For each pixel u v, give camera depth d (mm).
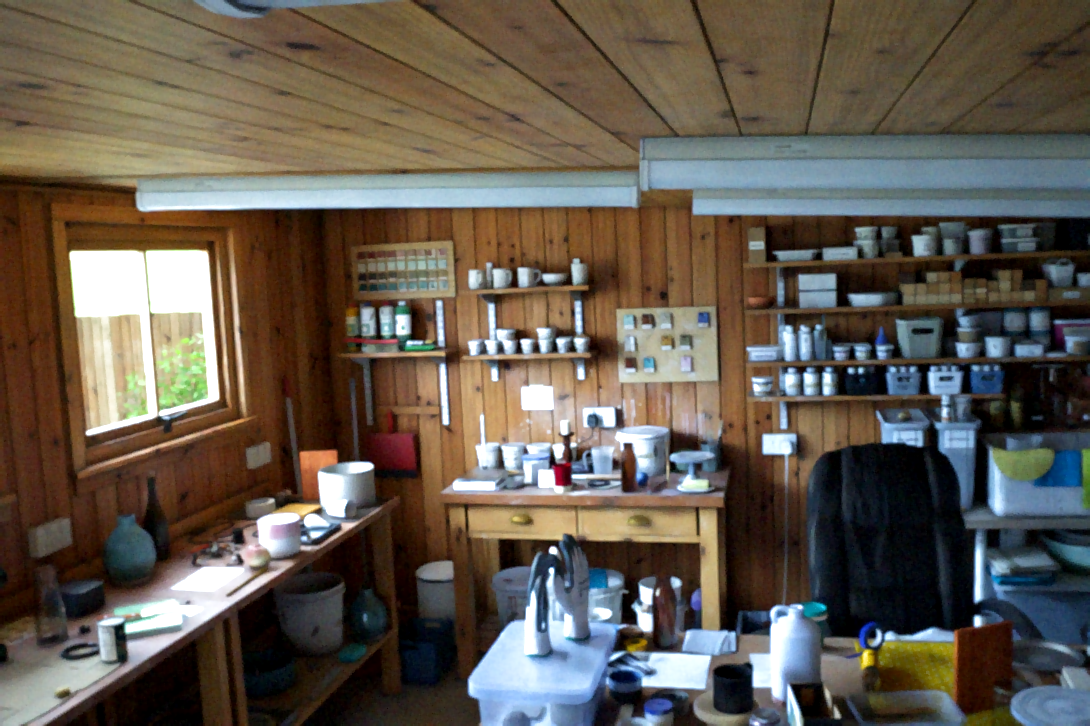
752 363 4221
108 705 3101
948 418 3864
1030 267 4132
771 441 4431
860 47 976
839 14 840
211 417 3925
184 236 3770
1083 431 4046
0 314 2822
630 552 4674
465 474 4372
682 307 4482
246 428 4123
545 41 970
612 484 4211
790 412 4432
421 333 4802
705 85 1225
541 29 916
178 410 3759
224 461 3978
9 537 2833
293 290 4576
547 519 4157
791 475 4460
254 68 1117
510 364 4713
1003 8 803
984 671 2201
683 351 4502
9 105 1390
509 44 986
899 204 3007
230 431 4001
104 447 3295
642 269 4521
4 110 1440
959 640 2175
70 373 3091
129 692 3342
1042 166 1649
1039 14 820
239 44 982
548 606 2266
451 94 1312
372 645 3983
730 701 2141
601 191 2586
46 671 2402
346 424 4946
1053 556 3887
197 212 3801
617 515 4084
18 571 2863
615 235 4531
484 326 4723
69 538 3034
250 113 1501
